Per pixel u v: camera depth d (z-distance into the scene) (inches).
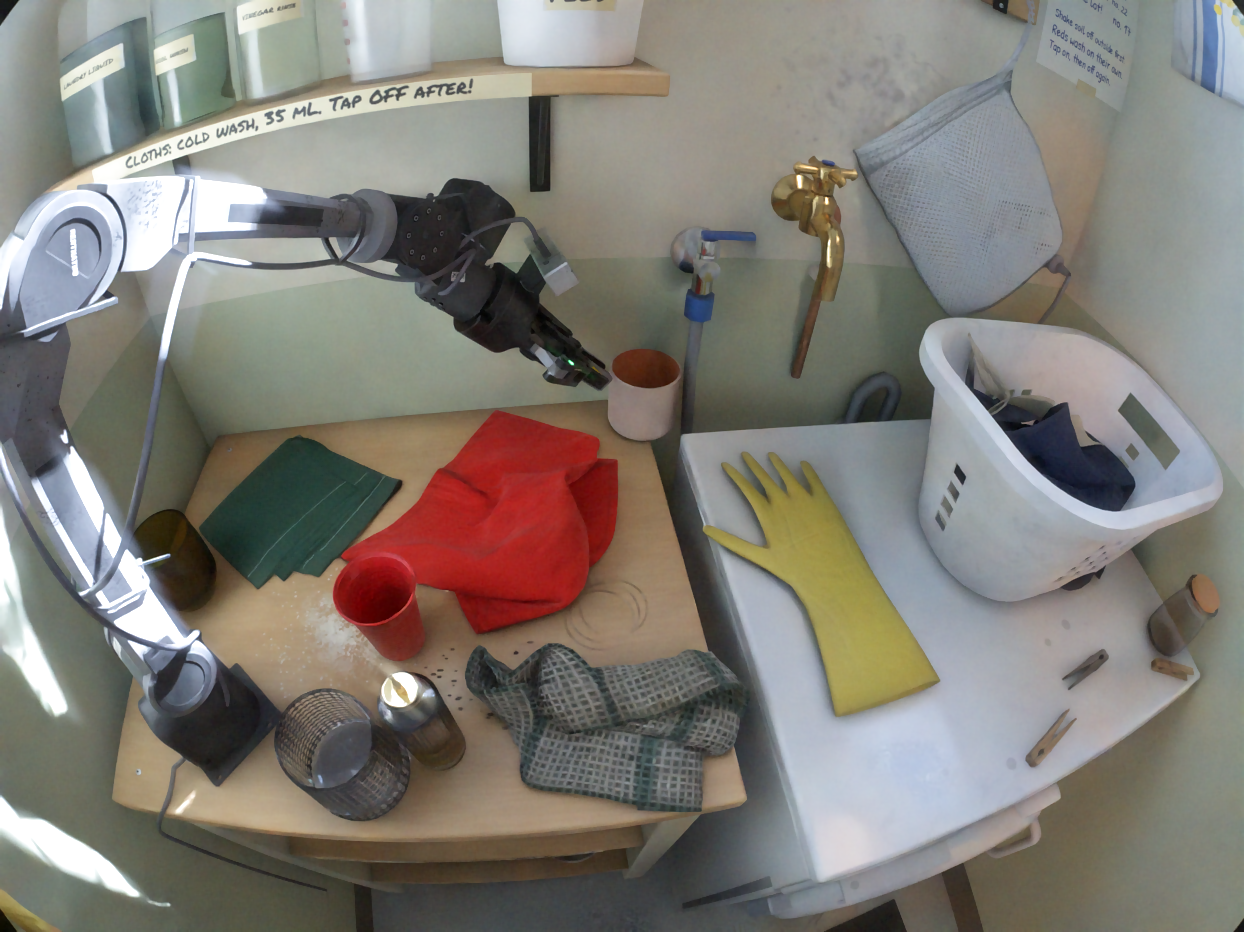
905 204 21.62
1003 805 14.67
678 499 28.54
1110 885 19.68
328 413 26.30
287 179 18.06
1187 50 9.67
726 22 16.79
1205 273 16.62
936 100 18.94
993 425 16.37
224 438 25.30
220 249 19.19
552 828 14.68
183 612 18.21
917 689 18.03
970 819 14.47
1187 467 17.86
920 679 17.55
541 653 17.40
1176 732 18.48
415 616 17.35
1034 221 20.66
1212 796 14.32
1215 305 16.42
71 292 6.65
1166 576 20.92
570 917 36.62
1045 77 18.11
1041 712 17.03
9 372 6.01
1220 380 16.88
